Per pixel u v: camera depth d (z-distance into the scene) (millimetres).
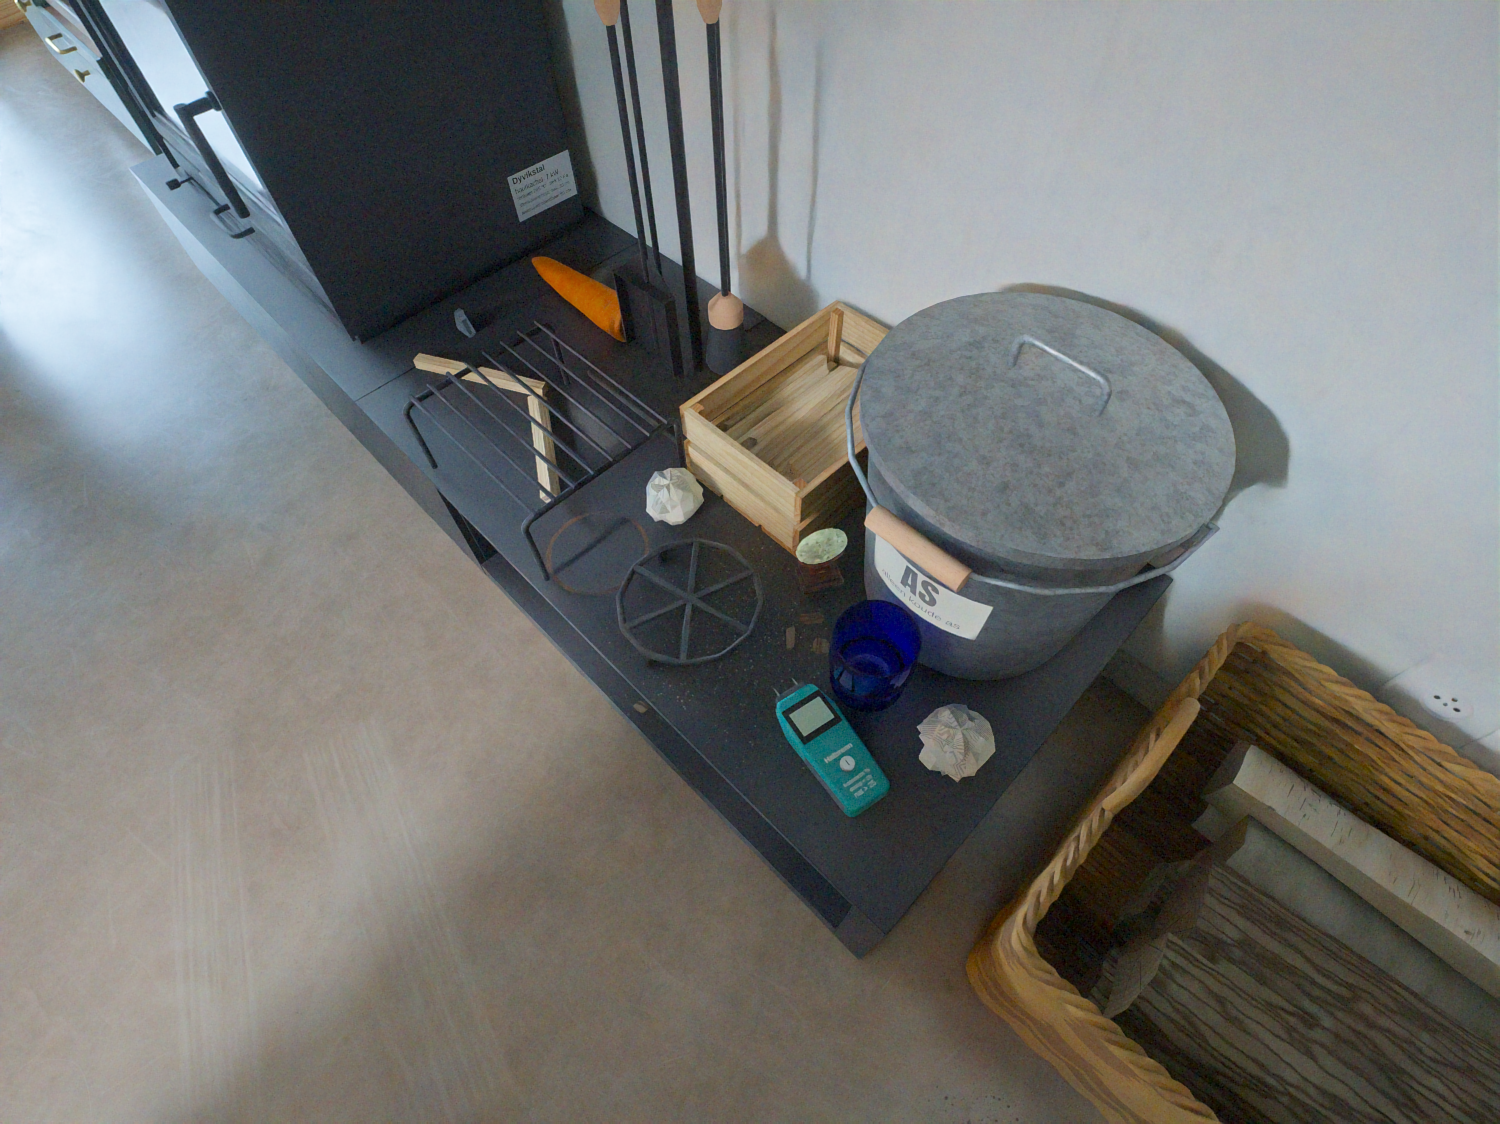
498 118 998
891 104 727
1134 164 599
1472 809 729
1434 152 459
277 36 767
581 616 814
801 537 823
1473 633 626
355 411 1058
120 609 1090
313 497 1205
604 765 957
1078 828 661
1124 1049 529
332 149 874
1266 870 689
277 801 932
